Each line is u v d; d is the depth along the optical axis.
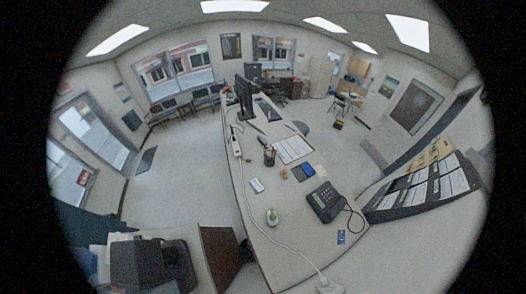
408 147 1.122
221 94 1.580
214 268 0.400
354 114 3.430
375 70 2.749
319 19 1.277
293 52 2.811
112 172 0.900
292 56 2.951
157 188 1.361
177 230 0.441
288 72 3.342
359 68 3.199
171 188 1.413
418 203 0.204
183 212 1.207
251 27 1.818
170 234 0.413
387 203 0.406
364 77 3.379
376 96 2.199
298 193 0.603
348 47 2.887
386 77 1.667
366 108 2.671
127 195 1.102
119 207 0.852
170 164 1.720
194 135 2.288
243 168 0.700
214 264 0.426
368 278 0.140
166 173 1.581
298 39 2.418
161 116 2.250
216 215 1.260
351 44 2.462
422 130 0.815
